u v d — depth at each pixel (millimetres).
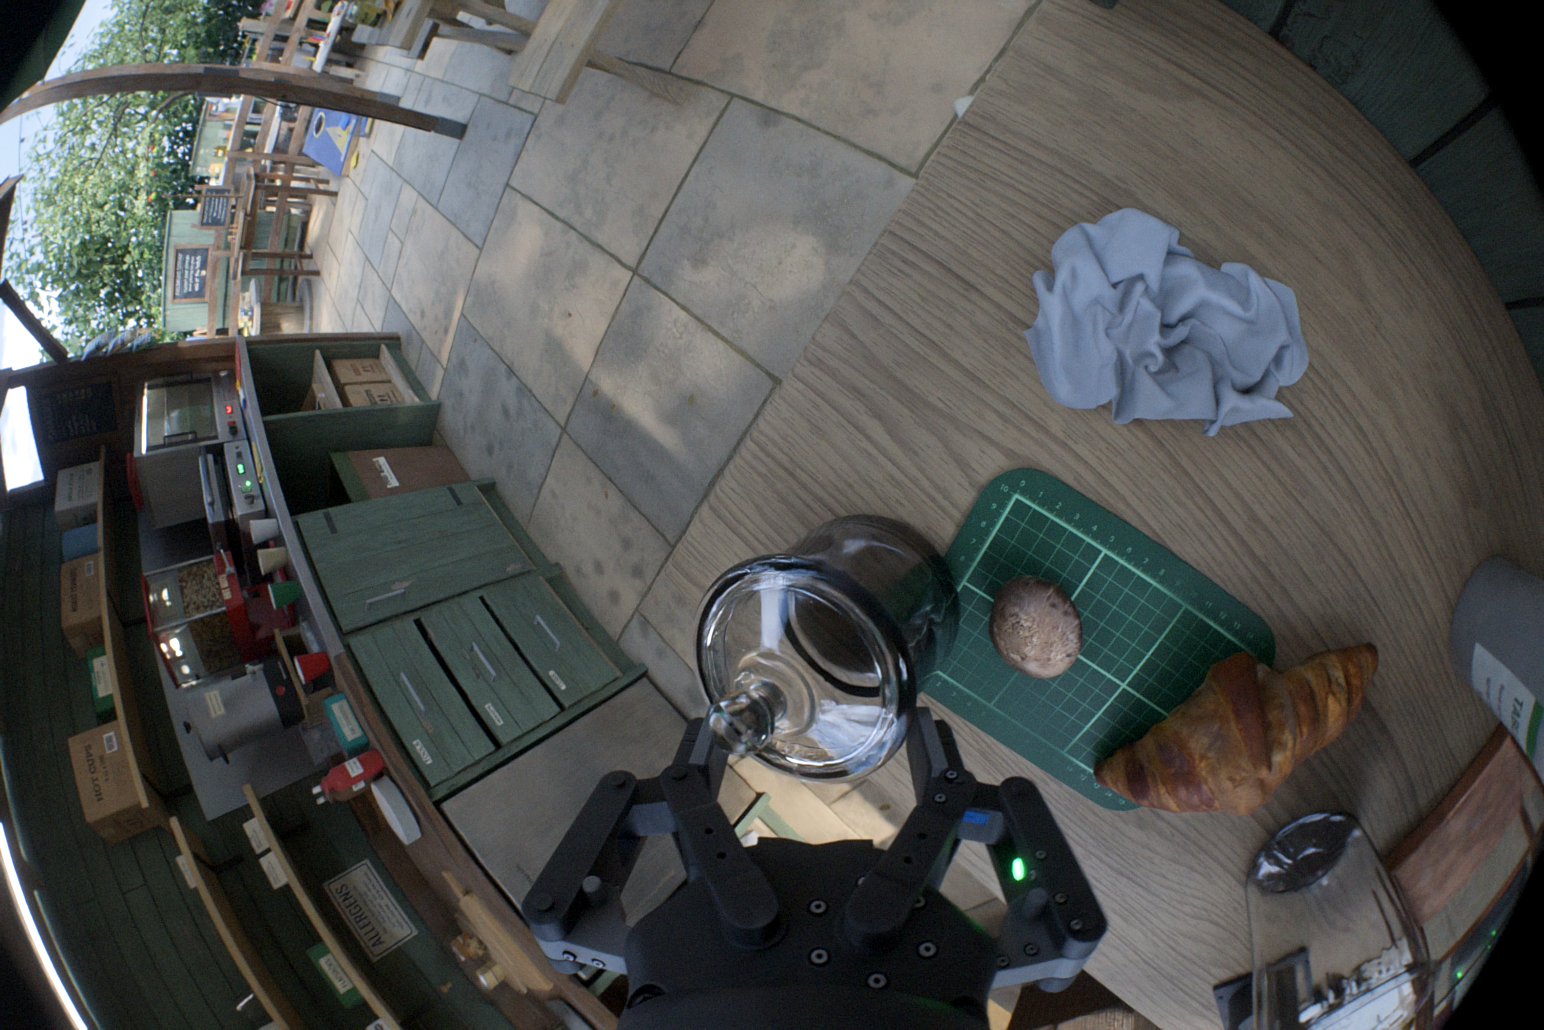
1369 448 120
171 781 858
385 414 1897
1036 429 207
